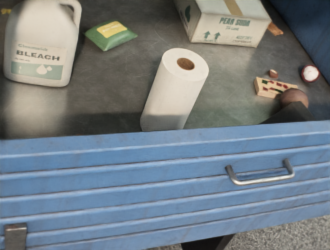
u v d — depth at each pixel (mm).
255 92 1446
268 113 1395
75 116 1172
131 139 749
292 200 1104
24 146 680
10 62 1143
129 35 1410
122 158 752
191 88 1060
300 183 1045
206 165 854
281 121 1290
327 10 1572
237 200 1020
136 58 1394
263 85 1446
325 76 1604
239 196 1007
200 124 1280
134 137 754
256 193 1023
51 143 698
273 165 940
